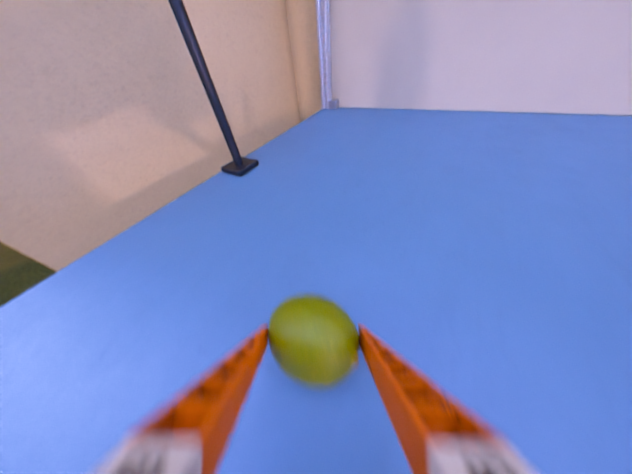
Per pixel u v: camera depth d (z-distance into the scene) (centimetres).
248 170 41.6
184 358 17.3
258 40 59.4
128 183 43.5
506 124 44.4
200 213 32.8
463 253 21.7
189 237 28.8
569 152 33.6
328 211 29.5
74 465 13.3
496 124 45.0
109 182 40.9
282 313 13.6
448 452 5.6
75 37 32.1
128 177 43.2
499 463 5.3
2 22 26.8
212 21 47.8
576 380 13.6
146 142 44.0
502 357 14.9
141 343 18.6
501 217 24.9
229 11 50.3
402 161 37.7
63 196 36.1
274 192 34.9
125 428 14.4
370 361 11.5
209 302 20.9
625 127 37.5
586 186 27.2
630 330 15.2
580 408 12.6
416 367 15.0
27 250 34.5
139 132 42.5
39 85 30.7
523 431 12.2
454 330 16.5
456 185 30.6
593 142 35.0
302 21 64.3
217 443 6.8
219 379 8.7
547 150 34.8
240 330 18.5
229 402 7.8
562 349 14.8
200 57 29.6
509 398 13.3
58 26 30.5
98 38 34.1
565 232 22.2
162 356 17.6
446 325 16.9
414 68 53.3
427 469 5.8
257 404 14.5
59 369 17.8
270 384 15.3
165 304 21.3
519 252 21.1
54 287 24.8
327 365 11.5
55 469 13.3
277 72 69.2
